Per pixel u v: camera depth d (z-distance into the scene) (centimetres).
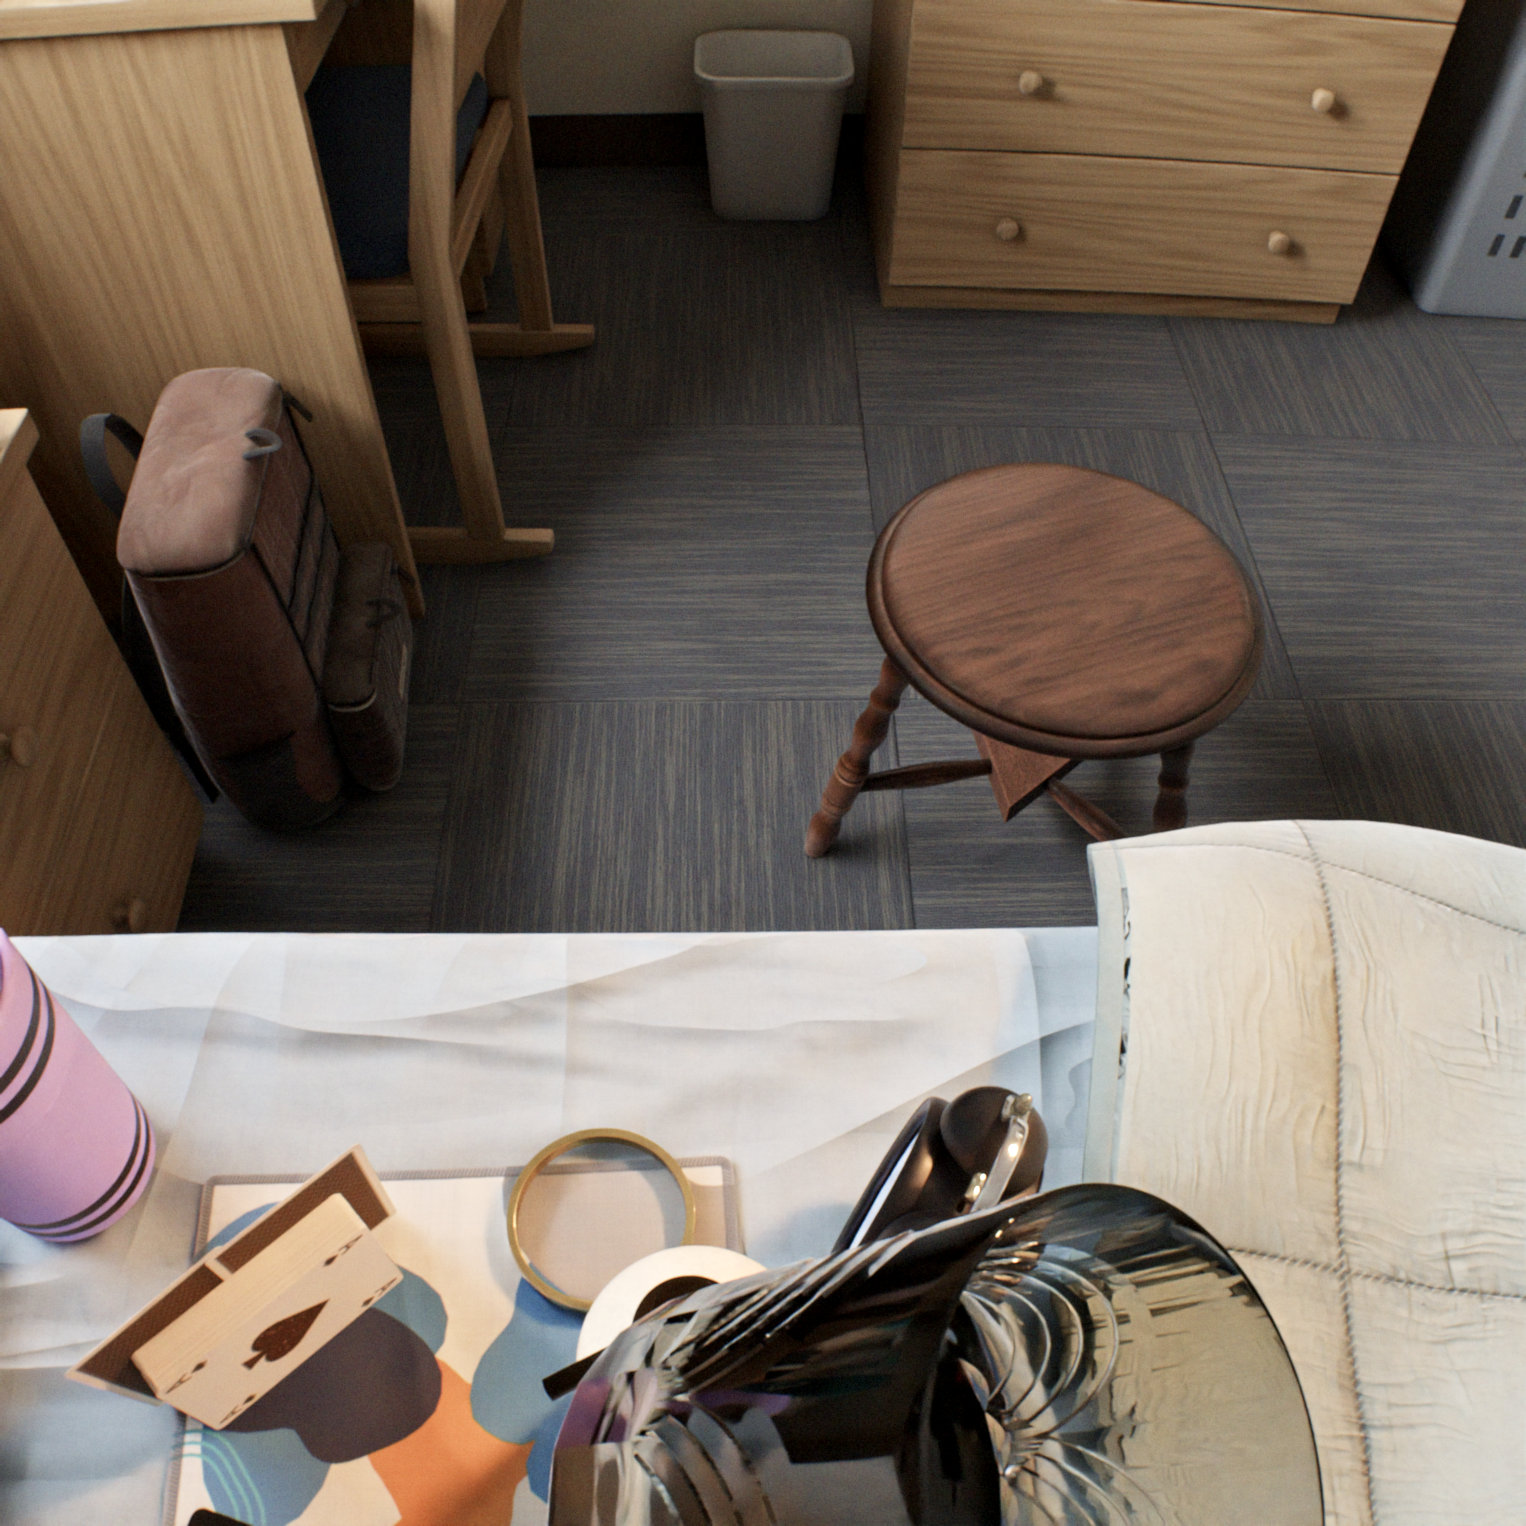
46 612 100.9
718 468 177.5
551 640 158.6
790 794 145.9
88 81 104.1
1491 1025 53.0
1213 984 51.7
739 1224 50.9
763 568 166.3
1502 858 59.3
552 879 138.8
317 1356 47.1
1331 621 163.5
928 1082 54.4
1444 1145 49.8
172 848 126.2
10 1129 41.4
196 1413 43.1
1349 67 164.9
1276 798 146.8
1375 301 207.8
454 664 156.1
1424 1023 52.6
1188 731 107.0
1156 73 166.4
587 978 56.7
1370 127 171.8
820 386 188.6
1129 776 148.3
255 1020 55.0
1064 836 143.3
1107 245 187.9
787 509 172.9
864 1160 52.6
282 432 124.5
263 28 101.7
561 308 199.4
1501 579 169.3
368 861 139.6
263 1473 44.5
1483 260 197.3
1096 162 177.1
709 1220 50.8
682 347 193.6
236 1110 53.0
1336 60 164.2
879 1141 53.1
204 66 103.9
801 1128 53.3
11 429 92.6
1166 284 193.2
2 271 118.2
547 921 135.9
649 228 213.5
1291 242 187.0
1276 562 169.5
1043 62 165.4
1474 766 150.2
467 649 157.5
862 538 169.9
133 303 122.2
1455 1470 41.5
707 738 150.3
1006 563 116.4
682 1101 53.8
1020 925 136.6
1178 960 52.5
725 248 210.1
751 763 148.3
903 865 140.7
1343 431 186.6
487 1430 45.8
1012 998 56.4
